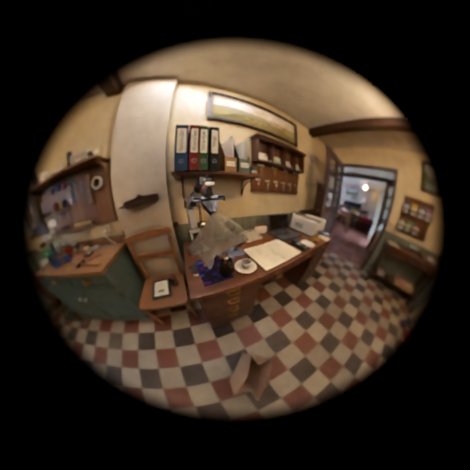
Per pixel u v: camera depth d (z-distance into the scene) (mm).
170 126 508
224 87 426
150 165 561
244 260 675
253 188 1031
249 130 762
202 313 899
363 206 3657
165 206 734
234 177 839
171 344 507
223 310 662
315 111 560
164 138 512
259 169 969
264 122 759
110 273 416
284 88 361
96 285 339
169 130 523
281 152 960
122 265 580
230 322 819
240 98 532
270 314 886
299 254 779
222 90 448
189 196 639
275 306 975
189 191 816
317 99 364
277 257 746
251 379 261
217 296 548
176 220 861
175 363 340
